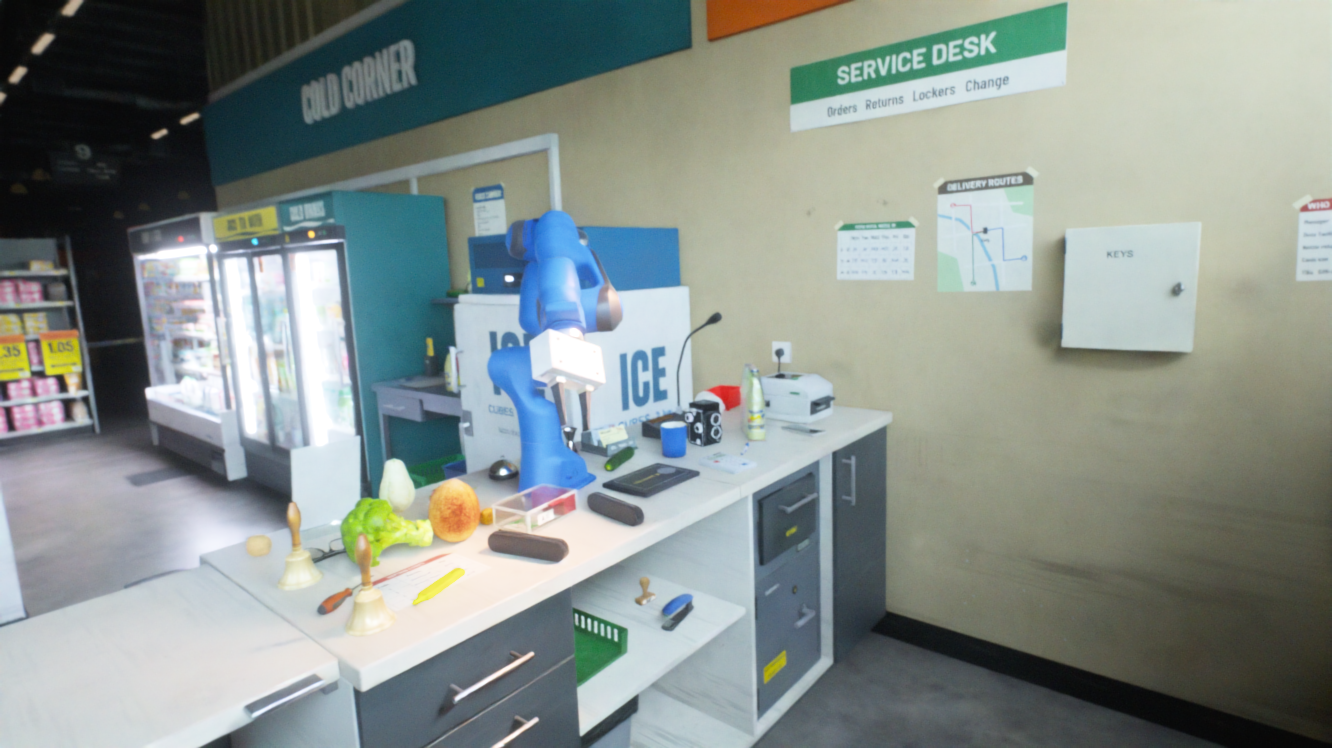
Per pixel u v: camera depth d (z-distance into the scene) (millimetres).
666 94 3094
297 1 5303
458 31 3941
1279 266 1861
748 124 2846
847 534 2396
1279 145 1829
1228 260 1927
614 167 3353
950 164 2363
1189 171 1956
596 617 1838
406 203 4032
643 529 1543
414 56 4247
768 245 2861
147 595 1315
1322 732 1933
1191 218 1967
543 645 1344
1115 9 2015
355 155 4929
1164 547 2114
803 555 2257
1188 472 2050
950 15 2300
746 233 2922
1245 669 2026
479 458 3085
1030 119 2191
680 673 2189
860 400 2690
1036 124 2182
